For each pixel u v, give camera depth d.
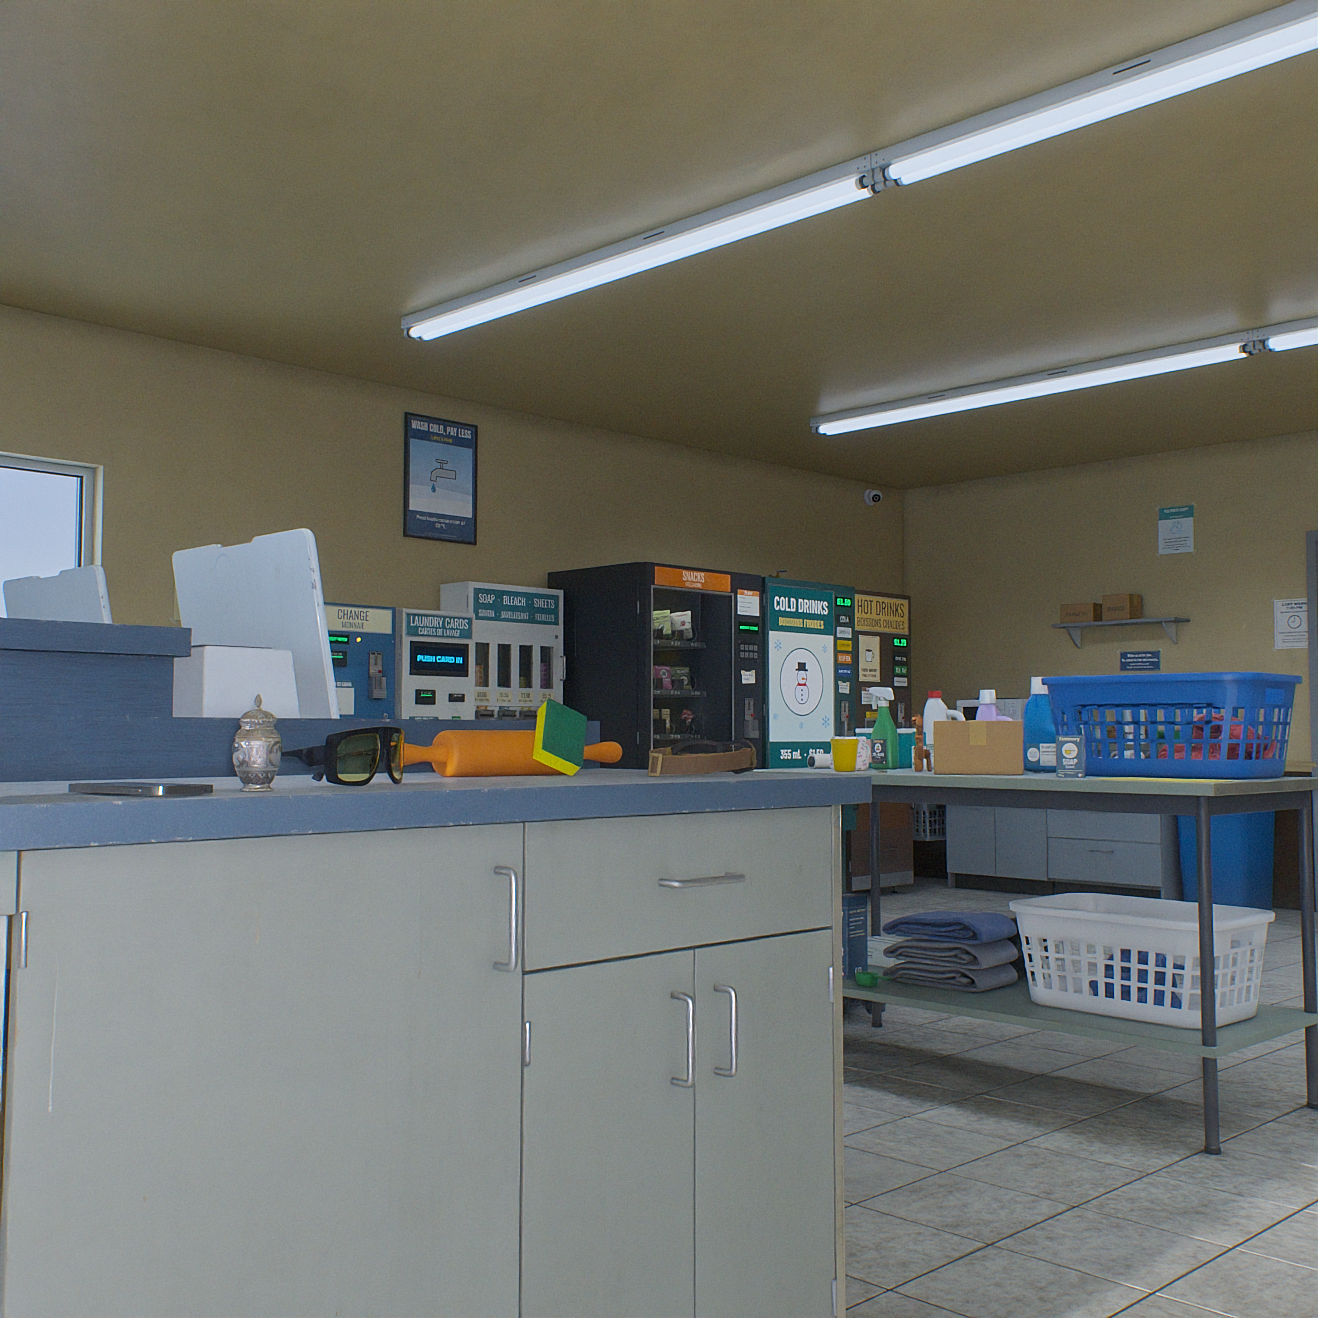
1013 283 5.498
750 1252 1.977
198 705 2.106
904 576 10.088
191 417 6.364
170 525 6.274
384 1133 1.573
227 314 5.926
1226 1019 3.634
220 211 4.762
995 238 5.001
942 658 9.837
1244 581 8.400
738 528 8.883
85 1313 1.341
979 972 4.111
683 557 8.528
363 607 6.498
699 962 1.930
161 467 6.256
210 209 4.745
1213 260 5.245
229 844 1.458
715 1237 1.930
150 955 1.396
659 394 7.286
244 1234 1.454
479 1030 1.669
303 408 6.761
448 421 7.336
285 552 2.352
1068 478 9.224
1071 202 4.669
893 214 4.769
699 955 1.931
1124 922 3.675
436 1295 1.613
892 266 5.296
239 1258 1.450
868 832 8.531
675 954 1.899
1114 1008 3.729
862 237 4.988
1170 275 5.412
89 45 3.632
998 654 9.529
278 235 4.985
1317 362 6.684
